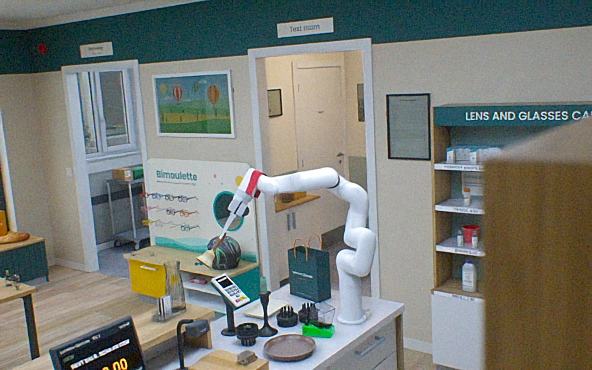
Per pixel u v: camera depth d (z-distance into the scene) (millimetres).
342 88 7164
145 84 5743
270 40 4797
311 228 6227
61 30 6369
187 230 5689
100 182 7627
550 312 287
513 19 3695
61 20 6295
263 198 5102
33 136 6897
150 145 5848
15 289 3992
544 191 279
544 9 3583
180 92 5481
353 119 7256
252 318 2841
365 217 2686
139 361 2060
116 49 5904
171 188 5721
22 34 6729
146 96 5763
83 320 5430
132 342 2058
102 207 7671
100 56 6065
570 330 283
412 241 4356
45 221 7072
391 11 4153
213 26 5122
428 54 4050
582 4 3461
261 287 2629
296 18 4618
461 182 4046
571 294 280
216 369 2192
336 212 7249
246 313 2854
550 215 279
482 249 302
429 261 4303
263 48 4836
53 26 6439
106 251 7619
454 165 3785
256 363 2221
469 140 3966
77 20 6161
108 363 1976
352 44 4360
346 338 2570
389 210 4424
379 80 4295
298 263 3038
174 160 5632
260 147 5027
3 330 5312
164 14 5438
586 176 268
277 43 4762
